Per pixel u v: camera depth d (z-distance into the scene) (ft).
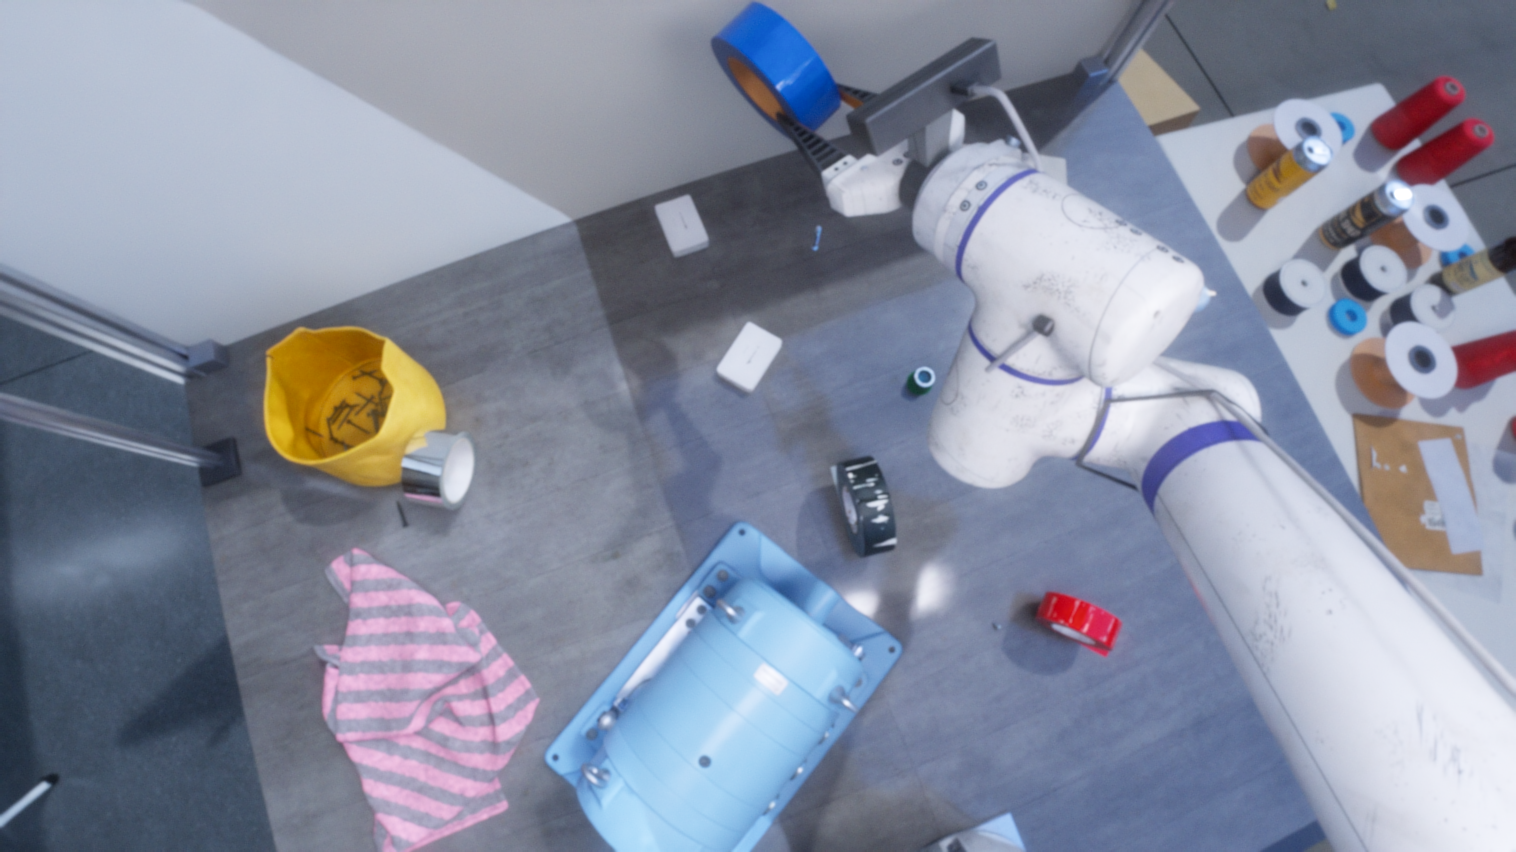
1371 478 3.563
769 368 3.257
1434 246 3.677
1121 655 2.952
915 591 3.014
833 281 3.372
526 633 2.944
